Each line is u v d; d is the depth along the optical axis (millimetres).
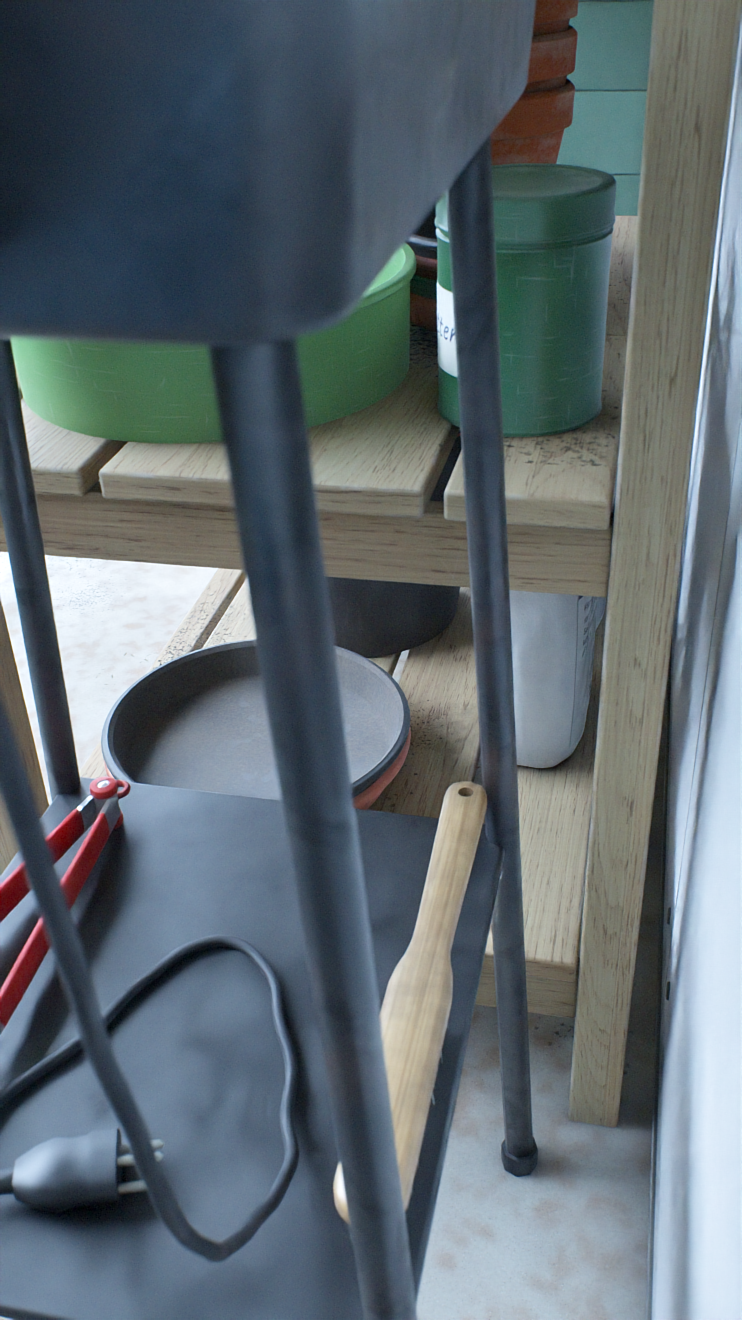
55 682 706
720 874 562
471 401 551
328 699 295
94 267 228
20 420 618
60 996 612
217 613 1228
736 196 924
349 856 321
